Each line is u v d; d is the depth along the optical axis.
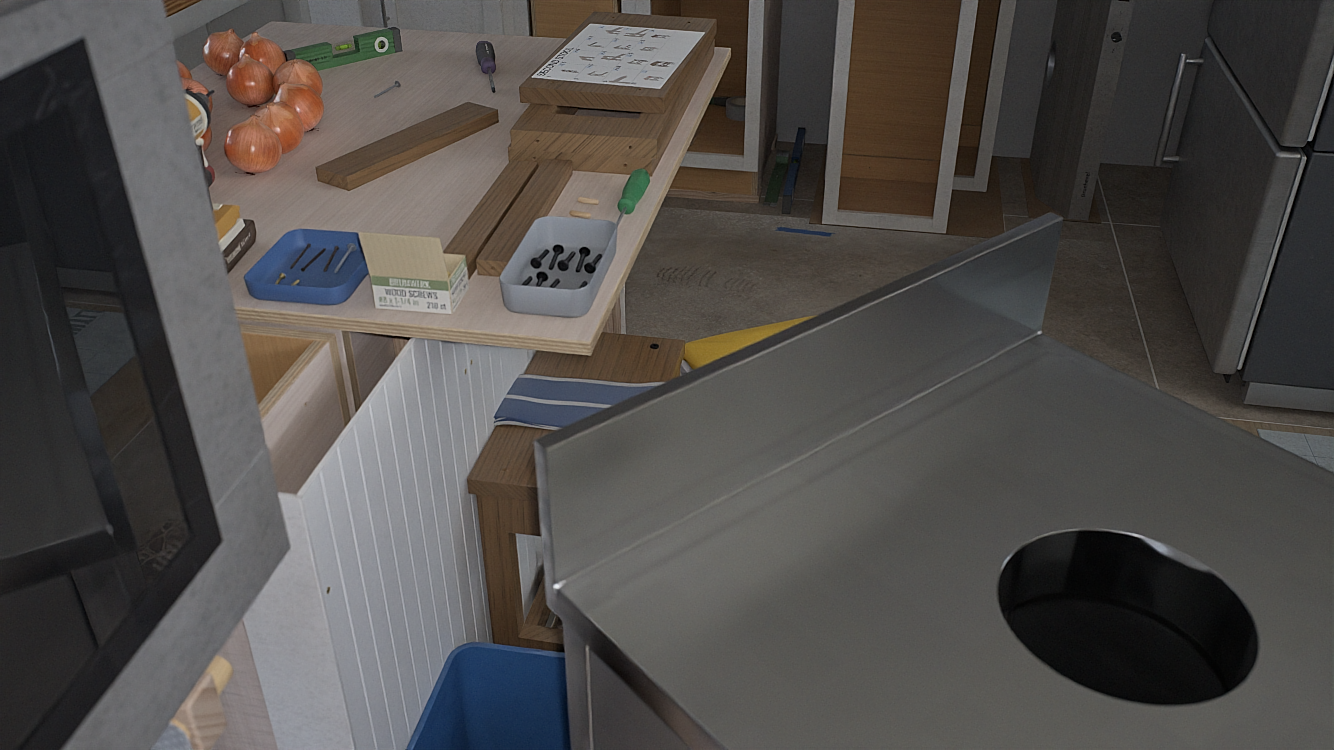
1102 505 1.134
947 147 3.486
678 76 1.858
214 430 0.866
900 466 1.186
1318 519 1.117
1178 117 3.976
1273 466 1.186
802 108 4.207
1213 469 1.182
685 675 0.952
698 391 1.049
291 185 1.715
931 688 0.941
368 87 2.071
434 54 2.226
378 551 1.346
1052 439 1.225
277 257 1.501
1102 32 3.409
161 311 0.786
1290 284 2.632
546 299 1.375
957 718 0.915
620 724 1.034
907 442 1.220
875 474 1.175
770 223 3.706
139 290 0.759
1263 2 2.687
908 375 1.261
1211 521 1.114
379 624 1.371
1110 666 1.502
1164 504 1.136
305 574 1.192
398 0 3.603
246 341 1.406
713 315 3.220
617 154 1.726
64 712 0.728
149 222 0.763
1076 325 3.169
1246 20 2.802
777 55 4.015
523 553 1.959
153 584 0.810
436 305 1.393
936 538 1.093
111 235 0.725
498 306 1.414
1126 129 4.030
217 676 0.972
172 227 0.789
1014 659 0.967
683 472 1.085
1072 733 0.903
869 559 1.069
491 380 1.694
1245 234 2.641
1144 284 3.361
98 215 0.714
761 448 1.147
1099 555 1.121
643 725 0.996
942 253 3.528
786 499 1.141
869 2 3.598
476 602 1.731
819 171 4.051
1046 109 3.811
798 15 4.035
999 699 0.931
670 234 3.642
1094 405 1.277
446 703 1.608
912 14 3.593
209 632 0.888
